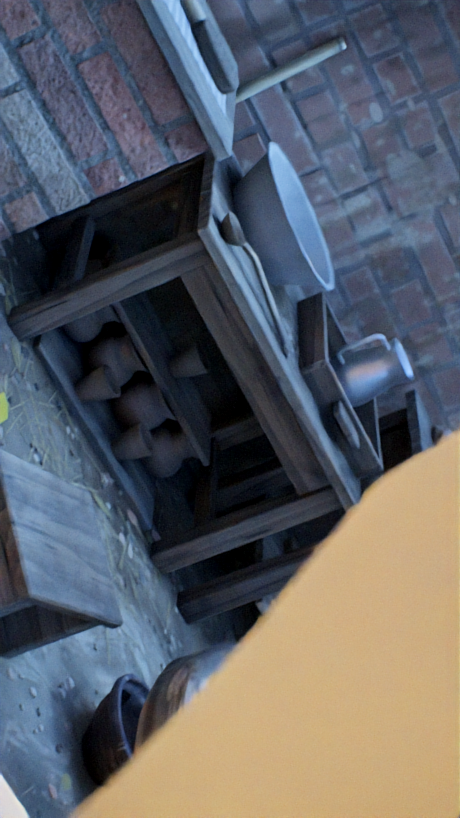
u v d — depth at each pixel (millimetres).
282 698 76
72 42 3101
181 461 3789
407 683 73
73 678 3011
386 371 3607
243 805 69
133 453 3589
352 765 69
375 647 77
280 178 3643
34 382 3376
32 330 3361
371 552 87
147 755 75
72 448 3440
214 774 72
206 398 4053
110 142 3199
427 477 95
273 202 3410
